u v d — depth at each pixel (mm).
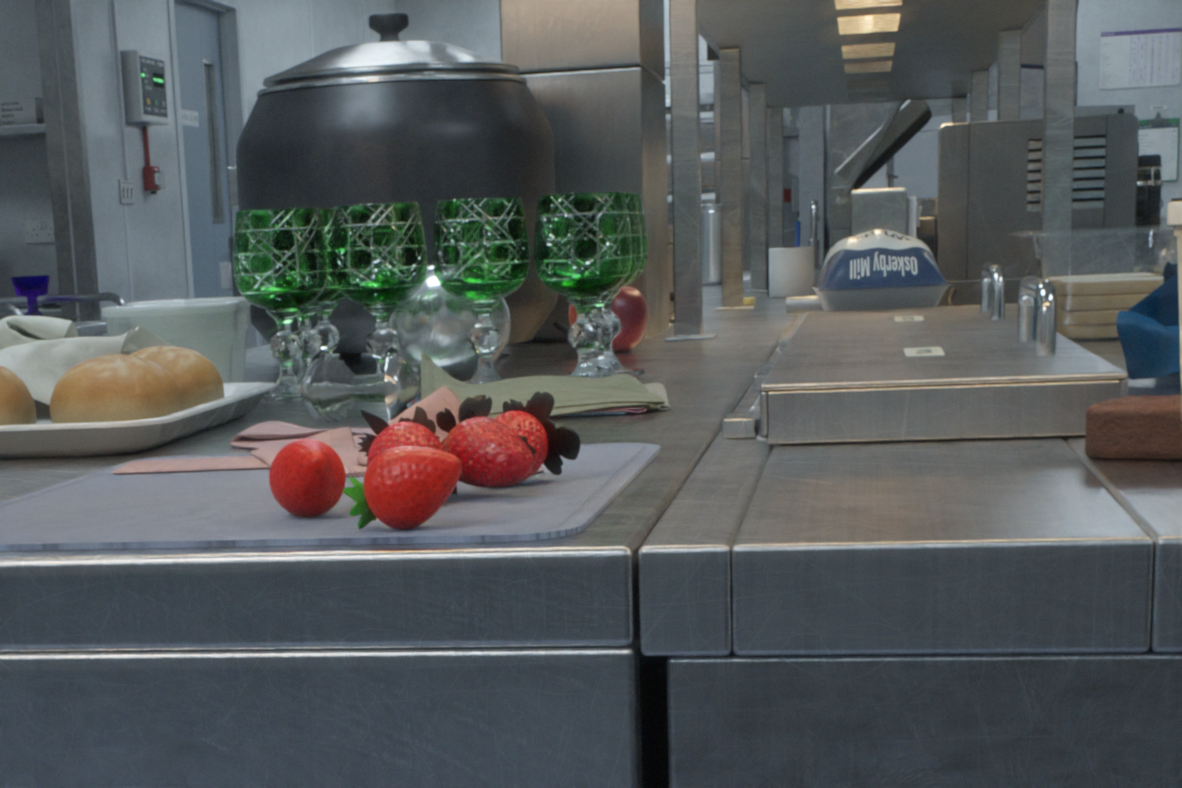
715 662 850
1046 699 828
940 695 836
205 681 891
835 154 5419
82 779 913
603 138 2459
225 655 887
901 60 3535
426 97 2131
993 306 1784
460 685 870
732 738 857
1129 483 961
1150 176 3522
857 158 4859
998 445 1145
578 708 862
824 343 1564
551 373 1927
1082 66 11833
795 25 2820
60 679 904
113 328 6234
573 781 870
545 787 873
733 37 2953
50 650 903
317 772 891
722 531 872
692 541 848
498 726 871
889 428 1183
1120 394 1156
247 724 892
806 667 844
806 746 851
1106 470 1013
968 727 837
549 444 1050
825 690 844
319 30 10750
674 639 847
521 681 864
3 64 8418
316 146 2140
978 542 816
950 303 2518
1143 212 2515
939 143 2495
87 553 899
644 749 893
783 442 1197
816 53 3303
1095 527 833
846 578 828
